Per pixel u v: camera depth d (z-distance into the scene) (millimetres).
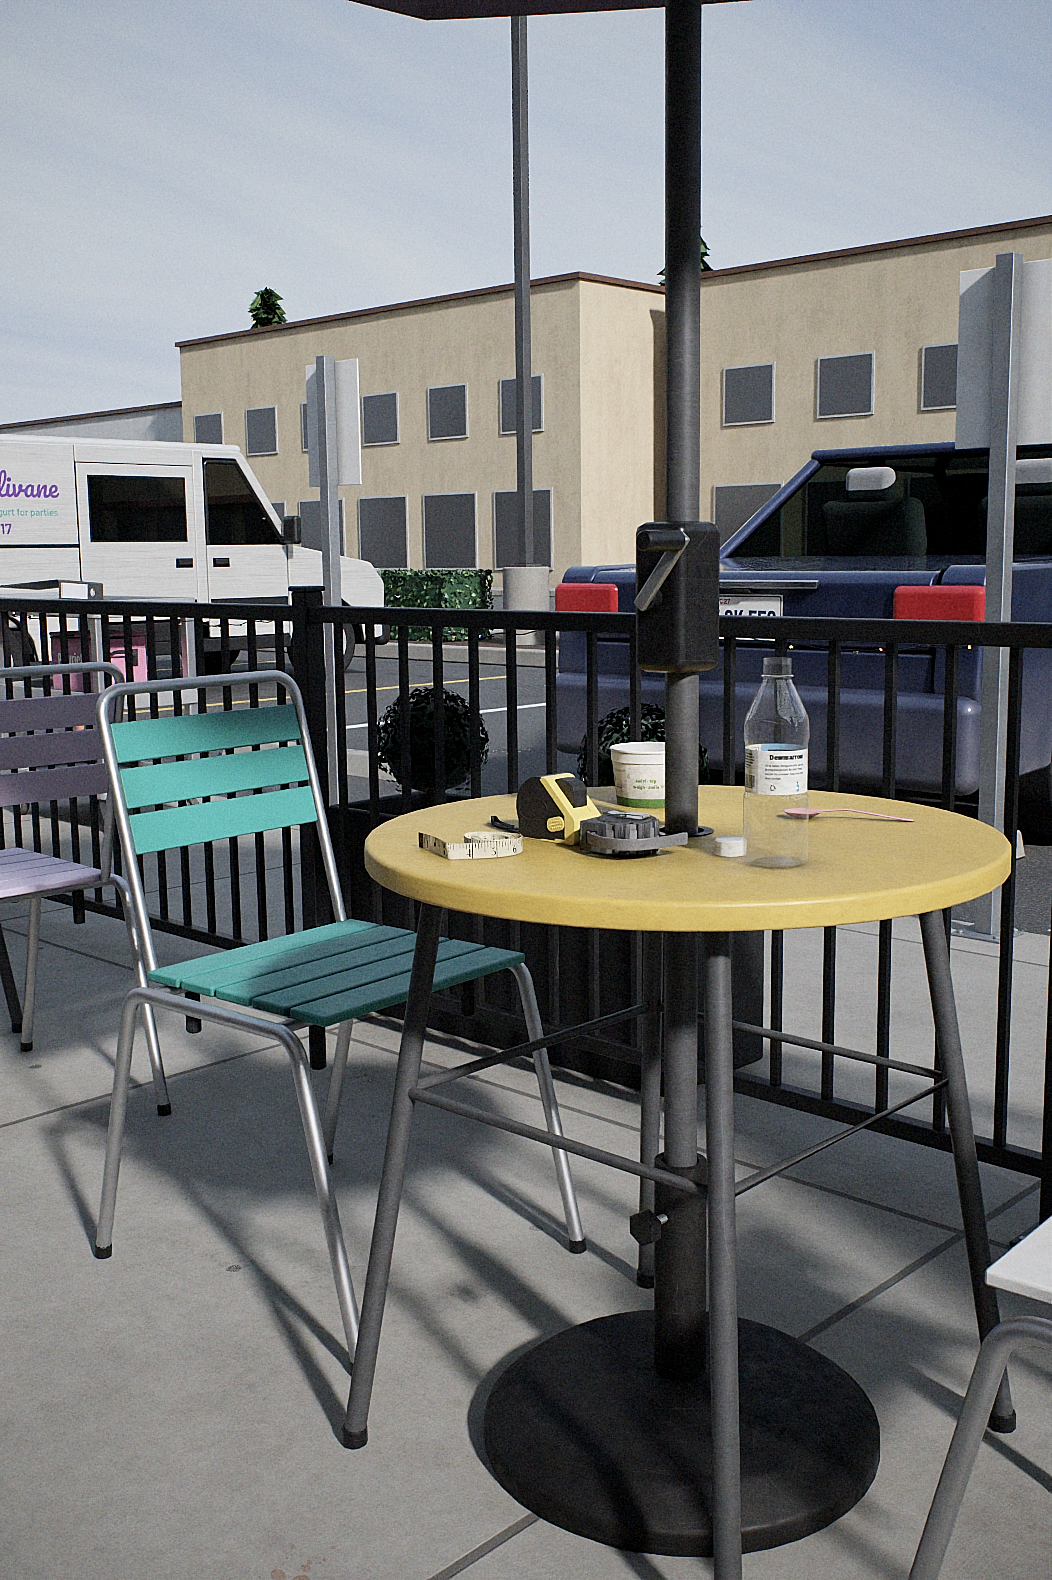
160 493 11350
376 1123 2848
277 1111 2916
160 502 11357
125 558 11193
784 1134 2770
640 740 2773
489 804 1926
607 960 3020
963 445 4078
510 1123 1643
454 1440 1830
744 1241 2345
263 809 2415
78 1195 2544
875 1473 1737
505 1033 3243
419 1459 1792
